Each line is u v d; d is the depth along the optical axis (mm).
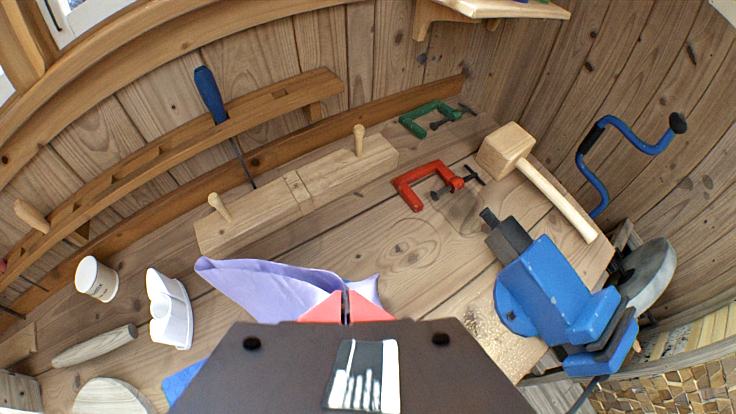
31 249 237
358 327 89
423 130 569
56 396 230
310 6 329
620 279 593
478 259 429
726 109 219
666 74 407
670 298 575
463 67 640
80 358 277
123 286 395
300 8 324
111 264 418
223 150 460
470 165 542
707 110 296
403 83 579
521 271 331
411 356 70
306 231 465
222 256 430
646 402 460
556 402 869
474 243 446
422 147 570
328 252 443
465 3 296
